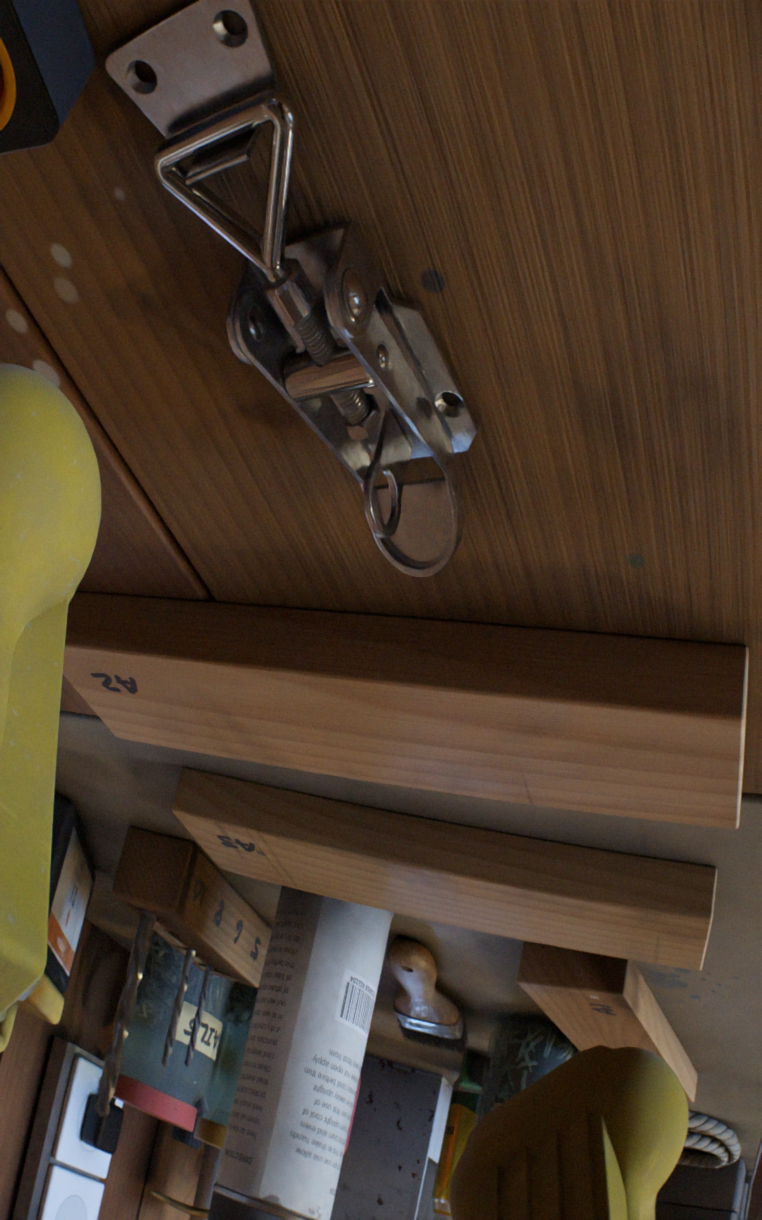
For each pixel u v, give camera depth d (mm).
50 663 72
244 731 356
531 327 201
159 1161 1002
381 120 171
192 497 287
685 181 161
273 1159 455
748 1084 683
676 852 382
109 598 348
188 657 324
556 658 280
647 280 182
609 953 438
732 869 380
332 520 276
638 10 139
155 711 367
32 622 72
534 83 156
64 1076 822
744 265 171
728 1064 644
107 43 170
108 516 309
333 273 186
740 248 168
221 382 243
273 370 209
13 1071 794
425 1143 940
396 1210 918
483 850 412
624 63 148
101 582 346
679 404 204
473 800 397
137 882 559
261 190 192
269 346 208
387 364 204
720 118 149
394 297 206
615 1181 111
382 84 165
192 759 456
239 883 601
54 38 158
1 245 222
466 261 192
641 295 185
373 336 200
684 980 511
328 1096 474
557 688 276
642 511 234
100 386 257
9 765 63
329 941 498
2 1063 781
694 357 192
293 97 172
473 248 189
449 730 307
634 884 388
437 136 171
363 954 504
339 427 232
